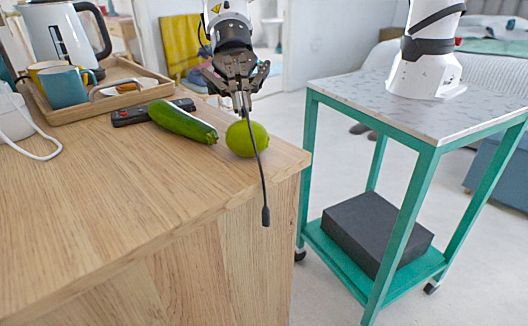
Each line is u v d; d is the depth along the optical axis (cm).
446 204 159.1
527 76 164.0
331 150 211.2
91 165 46.5
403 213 66.2
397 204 160.0
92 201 38.8
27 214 36.8
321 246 108.3
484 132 61.9
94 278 30.0
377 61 226.2
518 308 107.8
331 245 108.5
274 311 69.5
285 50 295.6
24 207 37.9
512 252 130.2
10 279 28.5
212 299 49.0
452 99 71.2
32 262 30.3
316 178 182.3
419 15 64.5
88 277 29.4
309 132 92.0
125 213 36.7
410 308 109.3
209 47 189.3
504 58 182.0
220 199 38.8
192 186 41.3
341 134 232.3
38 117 64.1
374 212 108.6
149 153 49.4
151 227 34.6
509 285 116.1
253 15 527.5
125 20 249.8
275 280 62.5
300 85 325.3
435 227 144.7
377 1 359.4
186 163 46.5
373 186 127.1
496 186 150.6
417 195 61.3
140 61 330.5
